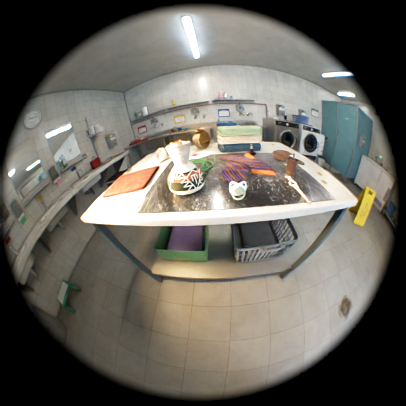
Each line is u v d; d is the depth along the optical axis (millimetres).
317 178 314
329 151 1762
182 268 781
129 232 1430
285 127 1671
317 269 628
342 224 819
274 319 470
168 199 340
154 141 2280
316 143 1626
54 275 540
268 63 994
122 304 684
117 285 841
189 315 639
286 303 536
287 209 237
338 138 1272
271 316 499
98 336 324
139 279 911
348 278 346
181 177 305
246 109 2064
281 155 502
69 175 1037
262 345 324
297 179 324
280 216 246
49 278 439
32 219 414
